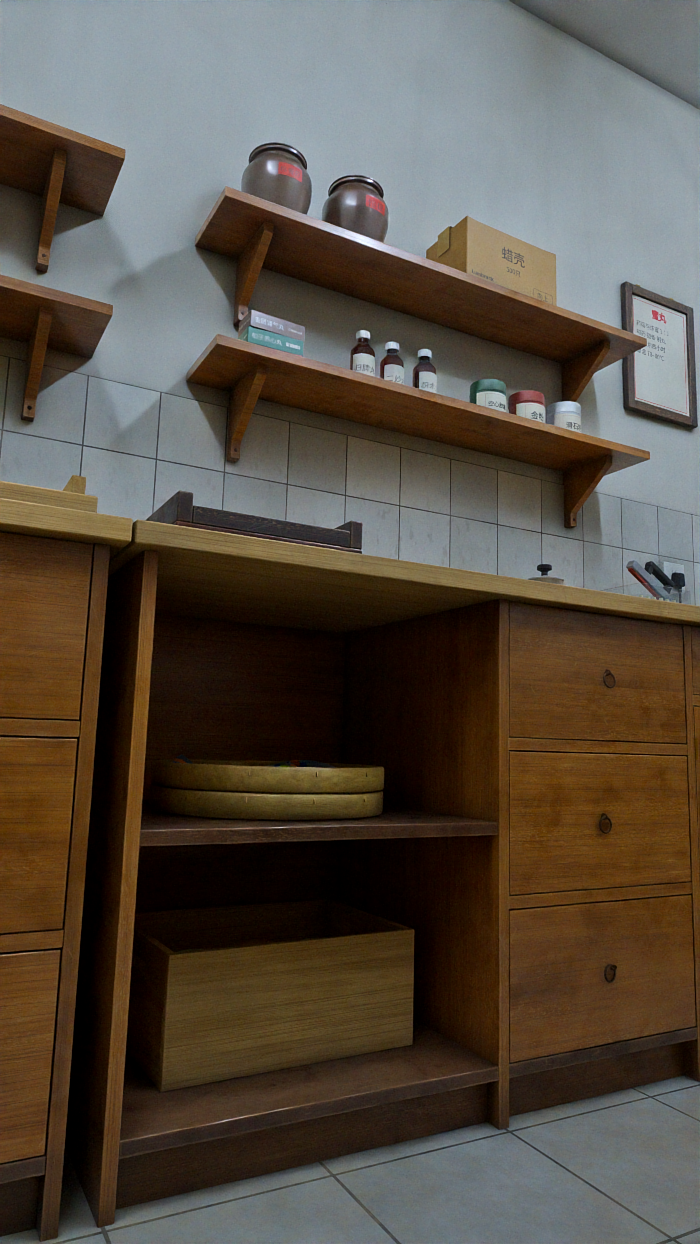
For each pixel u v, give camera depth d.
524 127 2.375
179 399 1.756
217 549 1.102
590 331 2.141
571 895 1.359
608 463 2.134
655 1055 1.442
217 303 1.835
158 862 1.581
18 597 1.004
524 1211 1.021
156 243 1.782
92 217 1.720
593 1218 1.010
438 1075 1.209
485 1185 1.079
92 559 1.059
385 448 1.996
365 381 1.756
